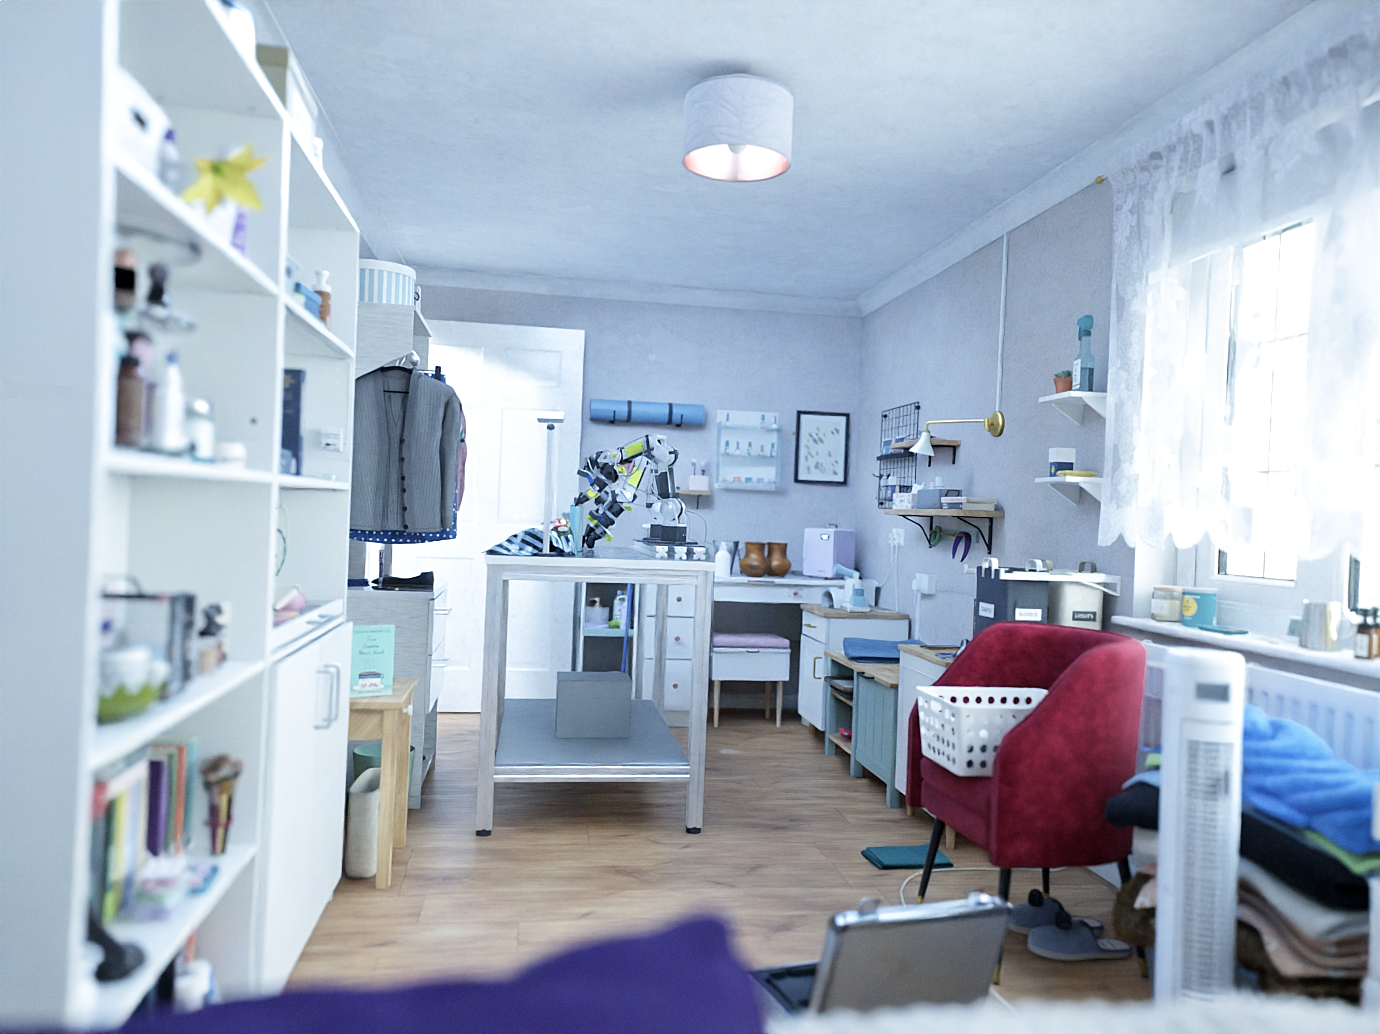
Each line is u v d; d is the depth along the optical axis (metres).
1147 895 2.185
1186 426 3.049
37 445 1.161
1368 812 1.798
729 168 3.010
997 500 3.961
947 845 3.384
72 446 1.166
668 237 4.507
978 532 4.103
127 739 1.298
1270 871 1.907
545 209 4.166
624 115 3.150
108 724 1.365
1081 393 3.173
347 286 2.730
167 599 1.517
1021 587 3.091
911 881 3.058
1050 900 2.752
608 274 5.256
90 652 1.173
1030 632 2.857
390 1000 0.714
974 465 4.180
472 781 3.958
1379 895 1.671
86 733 1.173
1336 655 2.296
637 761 3.404
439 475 3.610
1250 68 2.628
